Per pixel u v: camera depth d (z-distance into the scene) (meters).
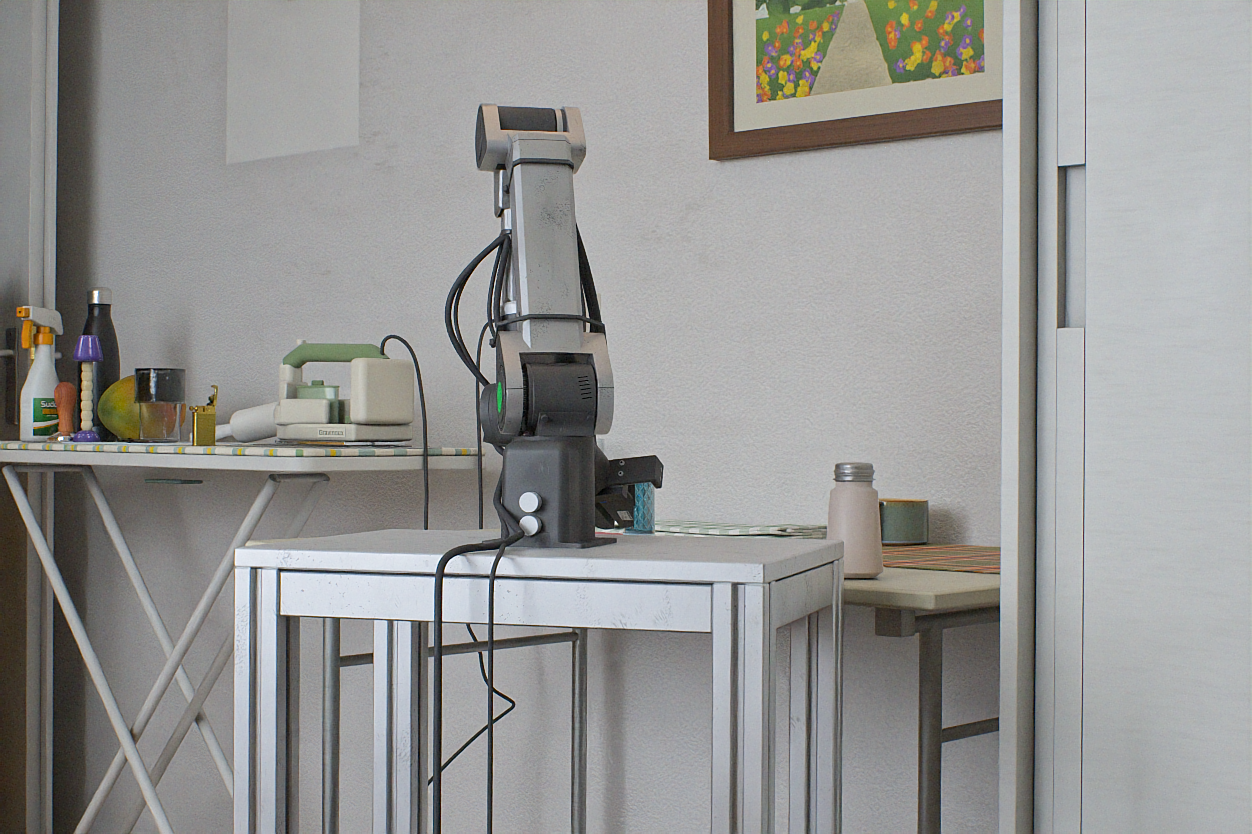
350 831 3.167
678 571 1.429
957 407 2.386
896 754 2.442
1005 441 1.653
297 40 3.277
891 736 2.448
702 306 2.665
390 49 3.114
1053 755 1.649
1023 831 1.652
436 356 3.033
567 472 1.568
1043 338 1.659
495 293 1.742
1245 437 1.534
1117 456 1.611
